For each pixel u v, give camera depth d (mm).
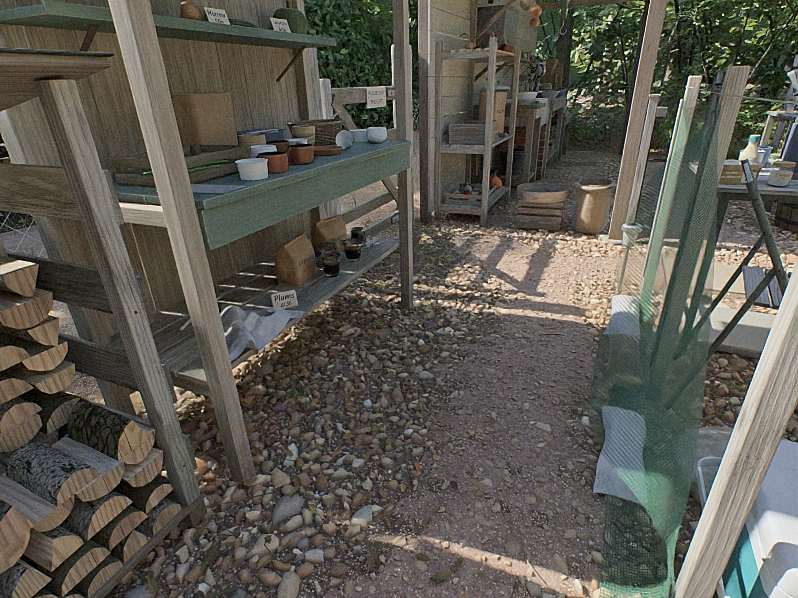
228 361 1203
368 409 1685
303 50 2040
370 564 1108
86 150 826
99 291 1031
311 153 1439
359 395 1763
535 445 1471
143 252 1531
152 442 1082
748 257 1606
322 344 2120
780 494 861
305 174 1340
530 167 4751
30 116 1136
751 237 3286
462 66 3961
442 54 3345
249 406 1710
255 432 1562
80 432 1047
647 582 1038
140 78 882
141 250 1523
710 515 755
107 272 912
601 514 1237
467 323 2264
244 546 1193
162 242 1591
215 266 1830
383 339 2135
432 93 3439
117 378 1160
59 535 914
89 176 838
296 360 2001
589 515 1232
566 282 2648
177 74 1543
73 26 1171
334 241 2029
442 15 3378
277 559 1158
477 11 4023
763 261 2875
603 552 1126
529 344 2036
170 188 970
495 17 3873
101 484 958
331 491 1347
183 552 1165
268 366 1935
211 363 1167
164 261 1611
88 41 1157
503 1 4823
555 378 1799
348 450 1495
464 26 3847
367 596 1052
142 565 1153
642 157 2987
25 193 994
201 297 1086
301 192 1352
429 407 1658
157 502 1127
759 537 839
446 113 3778
